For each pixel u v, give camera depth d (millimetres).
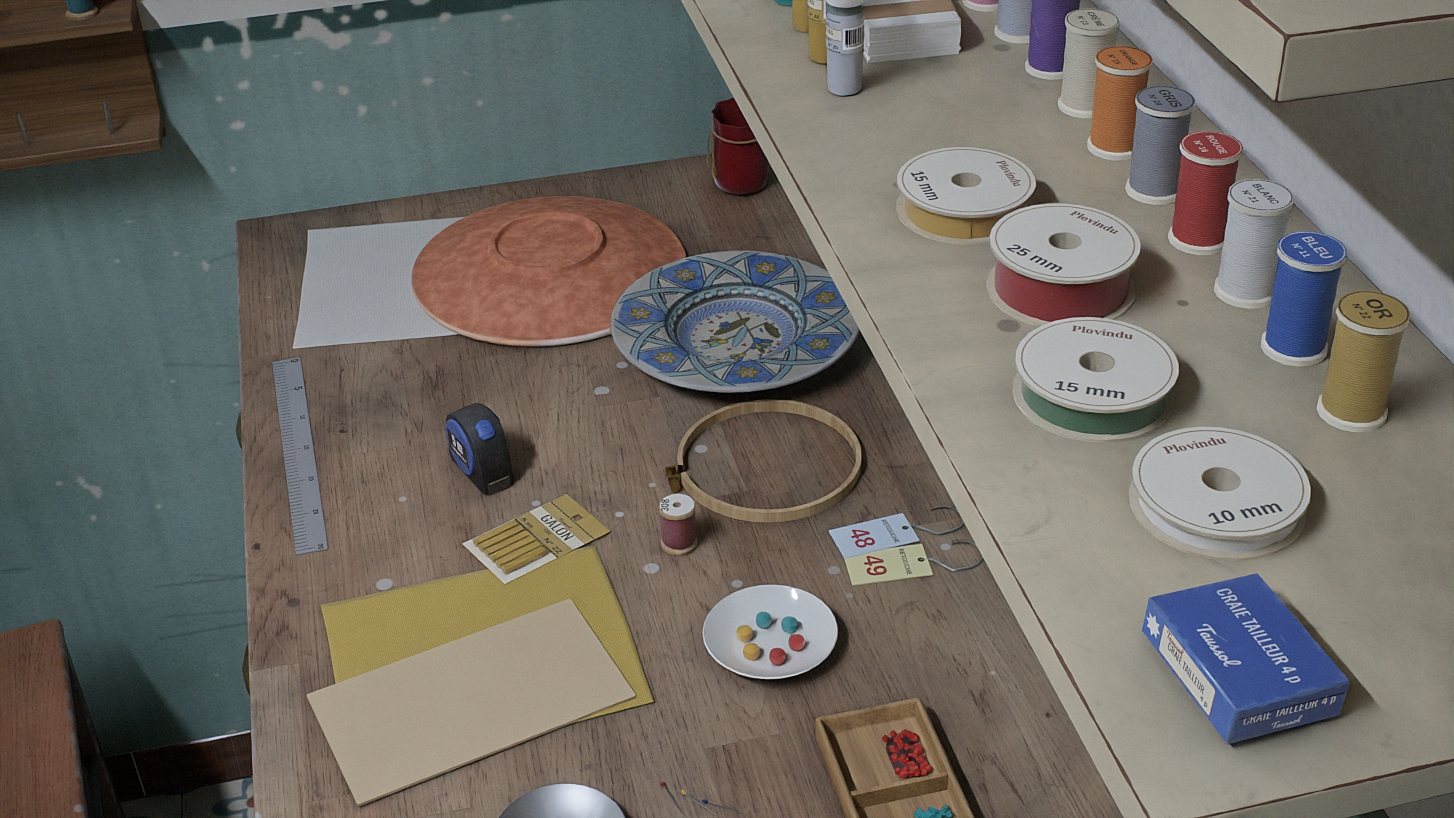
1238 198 873
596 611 1492
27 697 2032
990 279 921
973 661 1436
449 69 1996
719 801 1324
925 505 1596
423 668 1437
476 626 1480
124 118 1920
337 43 1947
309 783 1347
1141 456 780
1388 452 799
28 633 2119
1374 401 804
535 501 1614
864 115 1075
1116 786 659
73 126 1908
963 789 1328
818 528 1574
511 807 1304
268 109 1970
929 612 1484
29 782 1927
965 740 1367
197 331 2106
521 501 1614
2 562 2223
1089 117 1066
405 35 1960
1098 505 774
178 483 2220
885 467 1642
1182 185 926
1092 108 1064
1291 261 827
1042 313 886
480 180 2084
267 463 1669
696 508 1601
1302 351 851
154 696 2404
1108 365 836
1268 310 894
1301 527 757
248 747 2494
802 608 1475
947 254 944
